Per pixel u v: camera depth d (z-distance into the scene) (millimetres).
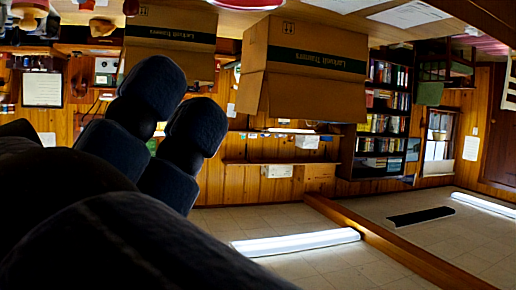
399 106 3780
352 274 2056
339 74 689
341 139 3771
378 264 2199
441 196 4187
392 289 1836
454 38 3347
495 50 3442
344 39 682
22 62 2074
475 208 3581
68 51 2180
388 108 3888
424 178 4589
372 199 3977
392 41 731
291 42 639
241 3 282
